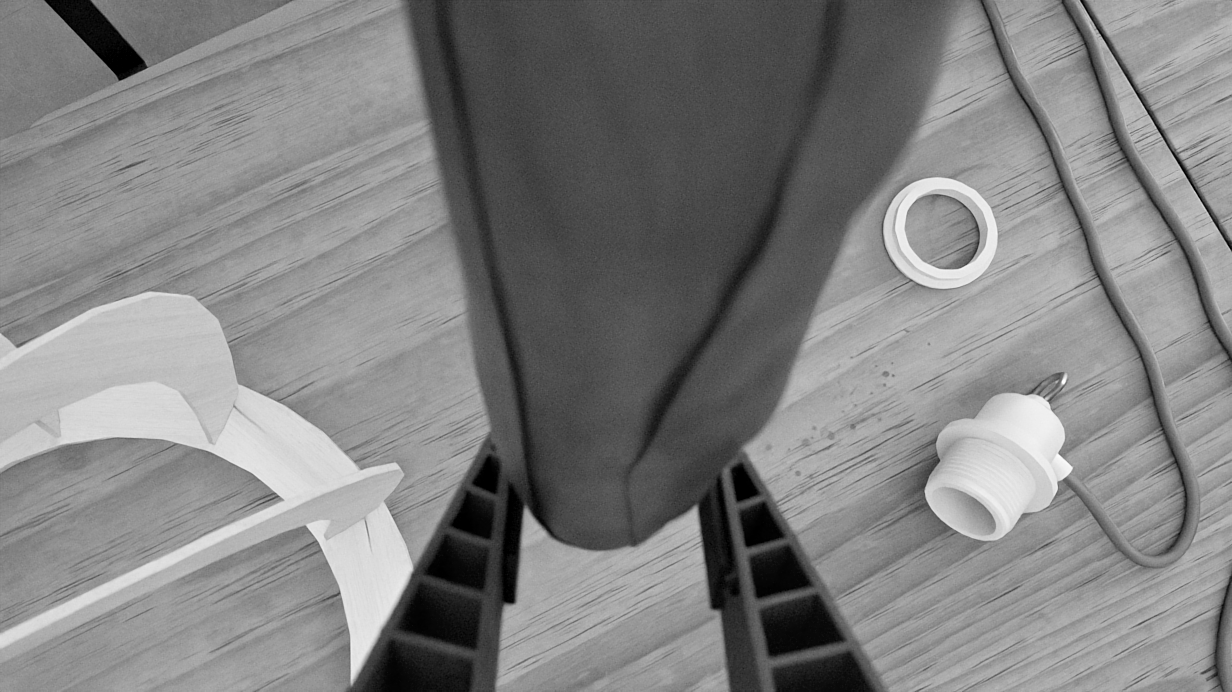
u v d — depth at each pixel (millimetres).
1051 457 406
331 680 407
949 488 418
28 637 212
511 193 56
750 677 119
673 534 425
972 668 423
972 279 449
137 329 311
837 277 449
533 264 62
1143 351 447
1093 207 462
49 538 411
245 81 450
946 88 468
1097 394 447
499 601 131
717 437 92
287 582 413
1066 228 460
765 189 51
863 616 424
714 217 52
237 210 439
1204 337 454
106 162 440
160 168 440
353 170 445
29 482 414
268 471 415
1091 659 426
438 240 442
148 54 1229
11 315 426
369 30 457
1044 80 472
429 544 130
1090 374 448
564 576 420
